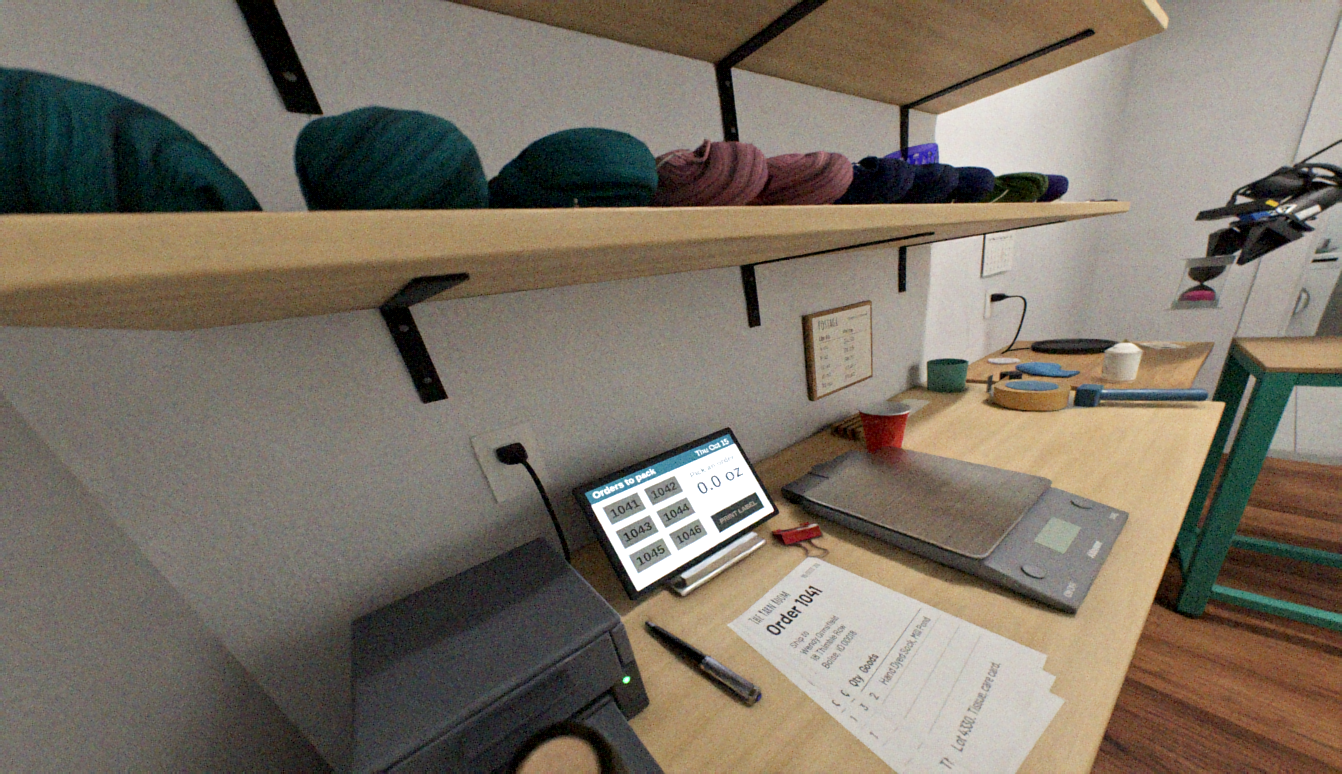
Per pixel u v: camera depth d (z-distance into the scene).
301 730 0.421
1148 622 1.091
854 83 0.658
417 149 0.144
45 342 0.284
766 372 0.724
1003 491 0.503
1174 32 1.513
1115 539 0.434
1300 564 1.200
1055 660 0.328
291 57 0.320
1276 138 1.443
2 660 0.204
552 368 0.497
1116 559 0.418
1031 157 1.210
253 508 0.365
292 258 0.123
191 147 0.129
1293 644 0.986
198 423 0.335
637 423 0.586
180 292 0.133
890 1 0.461
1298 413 2.049
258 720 0.366
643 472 0.480
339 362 0.379
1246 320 1.627
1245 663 0.960
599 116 0.470
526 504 0.513
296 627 0.401
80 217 0.100
